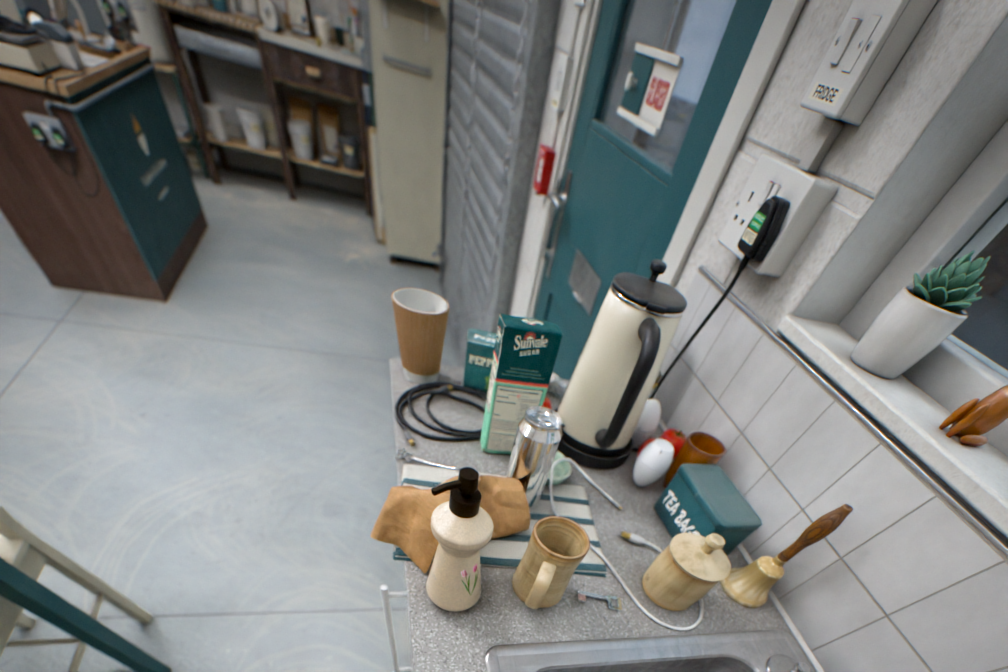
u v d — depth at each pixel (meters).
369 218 3.705
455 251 2.593
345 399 2.150
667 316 0.480
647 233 0.802
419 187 2.880
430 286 3.155
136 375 1.927
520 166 1.316
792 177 0.470
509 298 1.645
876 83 0.406
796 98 0.495
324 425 2.001
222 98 3.341
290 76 3.009
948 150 0.400
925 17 0.374
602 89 0.934
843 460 0.464
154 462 1.662
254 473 1.738
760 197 0.511
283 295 2.621
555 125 1.105
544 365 0.507
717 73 0.615
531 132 1.253
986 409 0.370
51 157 1.797
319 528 1.646
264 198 3.462
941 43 0.367
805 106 0.451
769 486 0.559
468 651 0.425
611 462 0.642
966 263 0.377
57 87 1.634
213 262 2.675
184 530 1.514
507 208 1.418
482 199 1.821
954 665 0.382
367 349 2.467
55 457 1.578
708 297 0.640
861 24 0.395
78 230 2.008
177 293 2.385
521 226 1.450
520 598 0.473
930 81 0.376
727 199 0.602
